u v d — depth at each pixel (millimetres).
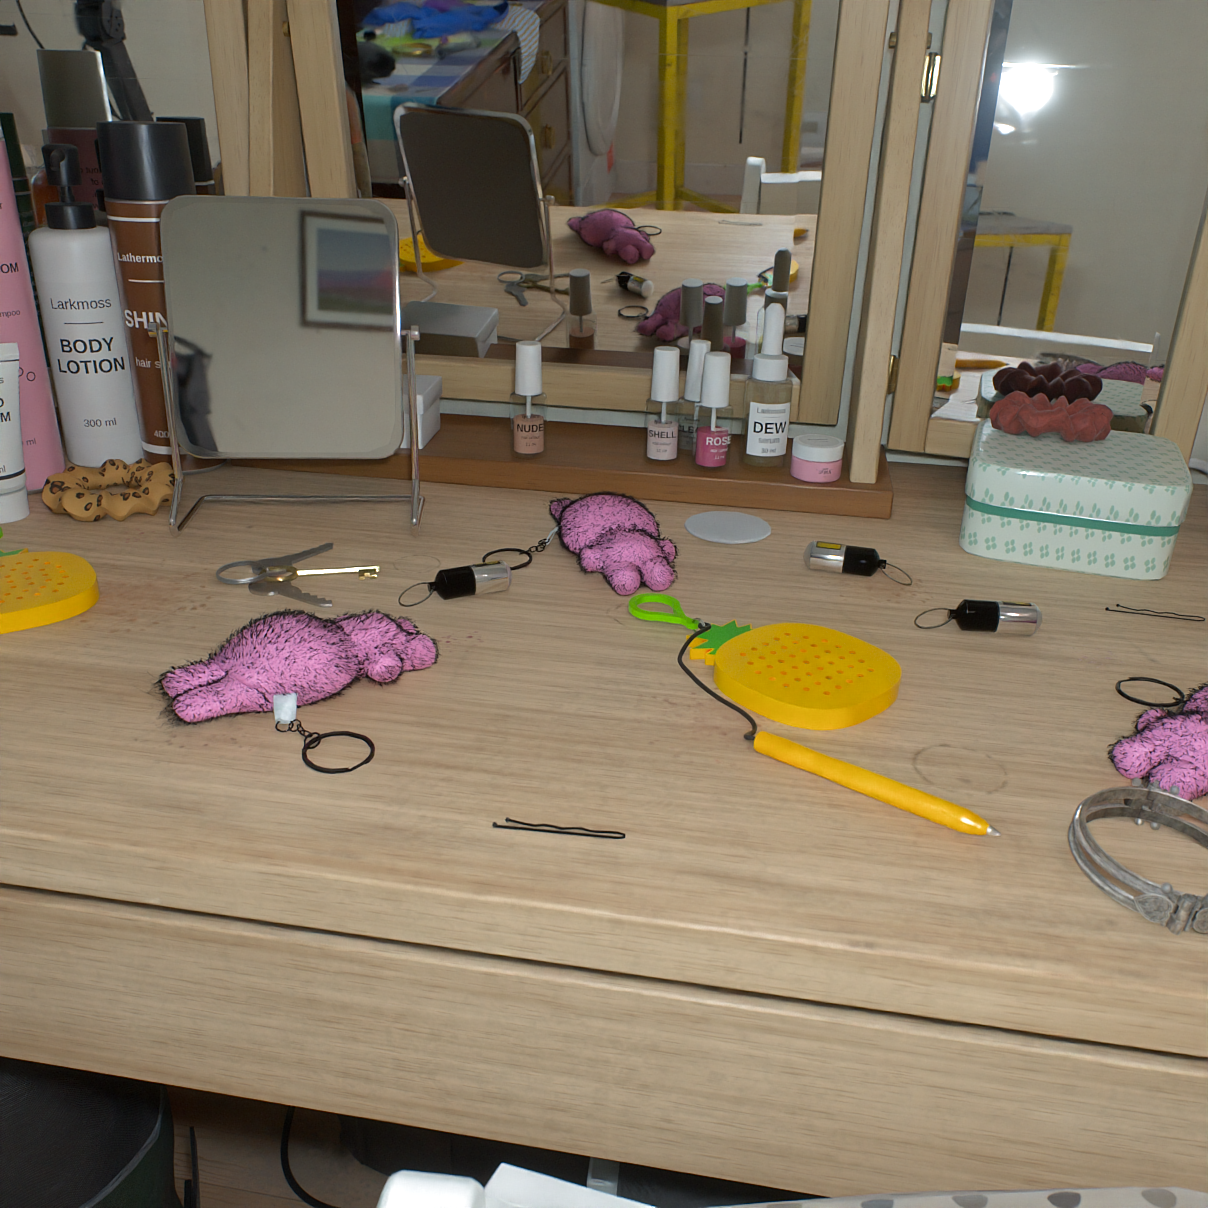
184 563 641
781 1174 428
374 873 391
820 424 884
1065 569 663
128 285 730
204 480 776
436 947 421
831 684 504
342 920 397
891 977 365
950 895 388
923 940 367
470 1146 1062
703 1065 412
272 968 430
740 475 752
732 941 371
